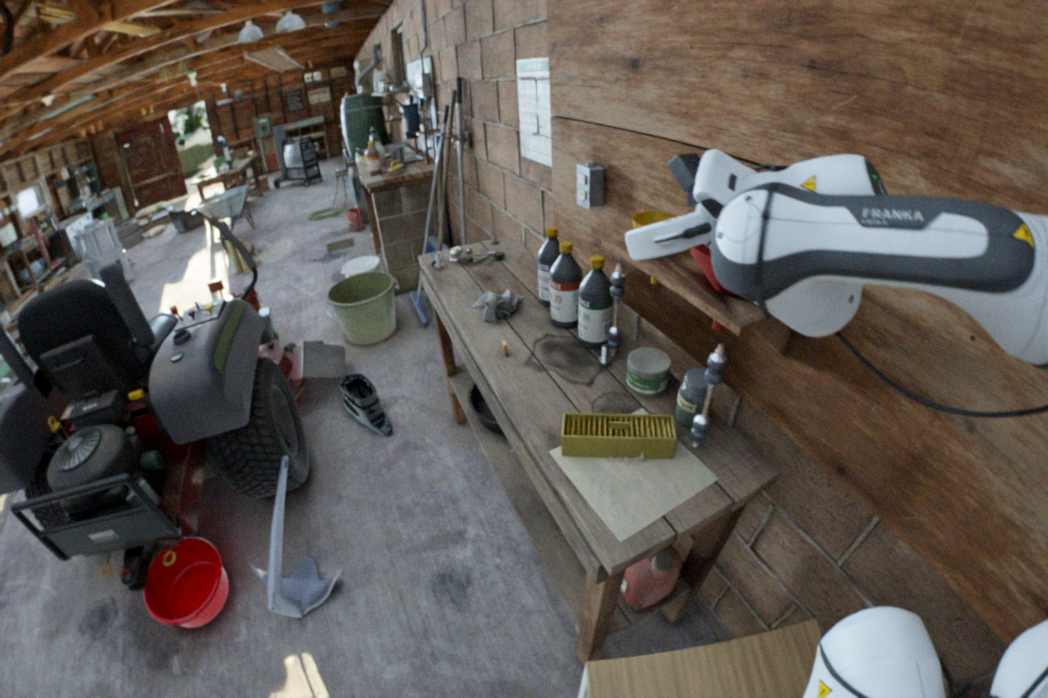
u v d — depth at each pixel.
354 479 1.802
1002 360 0.355
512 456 1.529
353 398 1.986
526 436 0.889
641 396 0.971
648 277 1.059
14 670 0.645
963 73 0.304
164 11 1.829
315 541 1.524
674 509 0.718
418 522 1.624
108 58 2.046
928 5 0.302
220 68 4.898
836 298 0.327
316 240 4.433
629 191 1.027
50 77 1.813
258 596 1.290
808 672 0.461
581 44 0.997
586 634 0.971
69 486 0.848
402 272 3.162
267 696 0.977
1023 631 0.293
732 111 0.669
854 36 0.415
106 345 1.126
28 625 0.849
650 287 1.062
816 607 0.790
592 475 0.793
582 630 0.997
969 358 0.401
